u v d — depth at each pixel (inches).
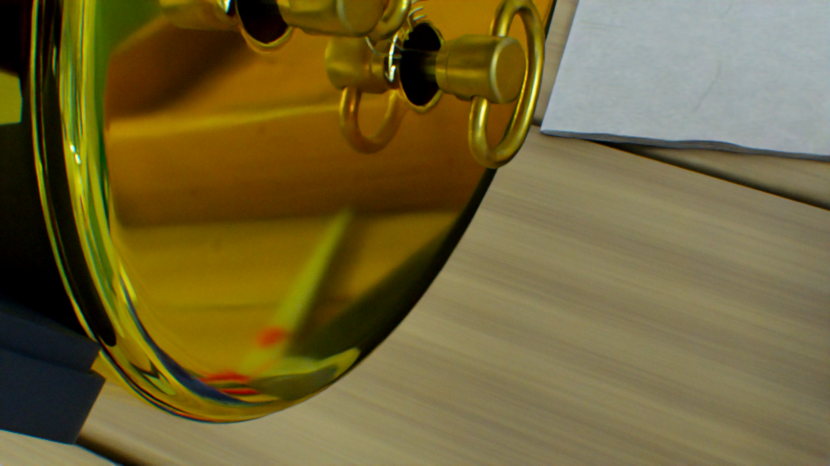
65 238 4.09
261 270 4.67
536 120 16.90
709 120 16.39
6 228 4.20
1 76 4.05
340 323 5.03
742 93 16.75
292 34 4.66
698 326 14.08
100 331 4.25
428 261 5.43
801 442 12.91
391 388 13.68
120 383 4.40
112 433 13.45
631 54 17.52
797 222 15.15
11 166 4.09
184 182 4.34
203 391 4.52
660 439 13.02
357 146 5.00
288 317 4.80
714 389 13.44
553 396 13.49
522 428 13.21
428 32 5.33
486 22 5.57
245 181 4.56
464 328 14.24
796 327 13.99
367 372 13.86
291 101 4.69
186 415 4.63
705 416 13.20
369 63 5.00
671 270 14.70
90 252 4.10
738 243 14.96
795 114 16.39
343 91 4.91
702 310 14.24
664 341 13.95
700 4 18.26
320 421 13.41
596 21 18.09
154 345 4.32
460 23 5.43
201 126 4.37
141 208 4.21
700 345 13.88
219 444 13.27
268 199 4.66
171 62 4.24
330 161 4.89
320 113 4.82
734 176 15.91
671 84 16.98
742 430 13.05
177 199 4.32
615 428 13.15
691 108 16.59
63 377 3.99
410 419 13.37
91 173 4.05
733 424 13.11
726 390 13.43
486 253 15.06
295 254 4.79
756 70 17.09
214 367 4.54
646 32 17.84
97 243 4.10
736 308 14.24
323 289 4.93
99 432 13.49
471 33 5.49
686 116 16.47
